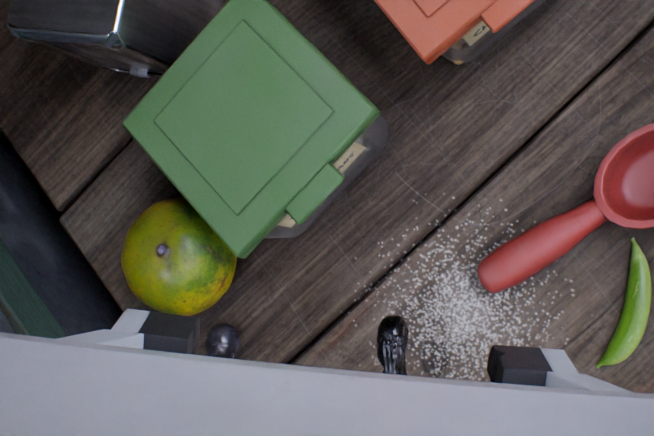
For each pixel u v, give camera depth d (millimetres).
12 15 649
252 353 711
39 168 787
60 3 637
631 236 629
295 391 139
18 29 647
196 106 640
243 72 630
